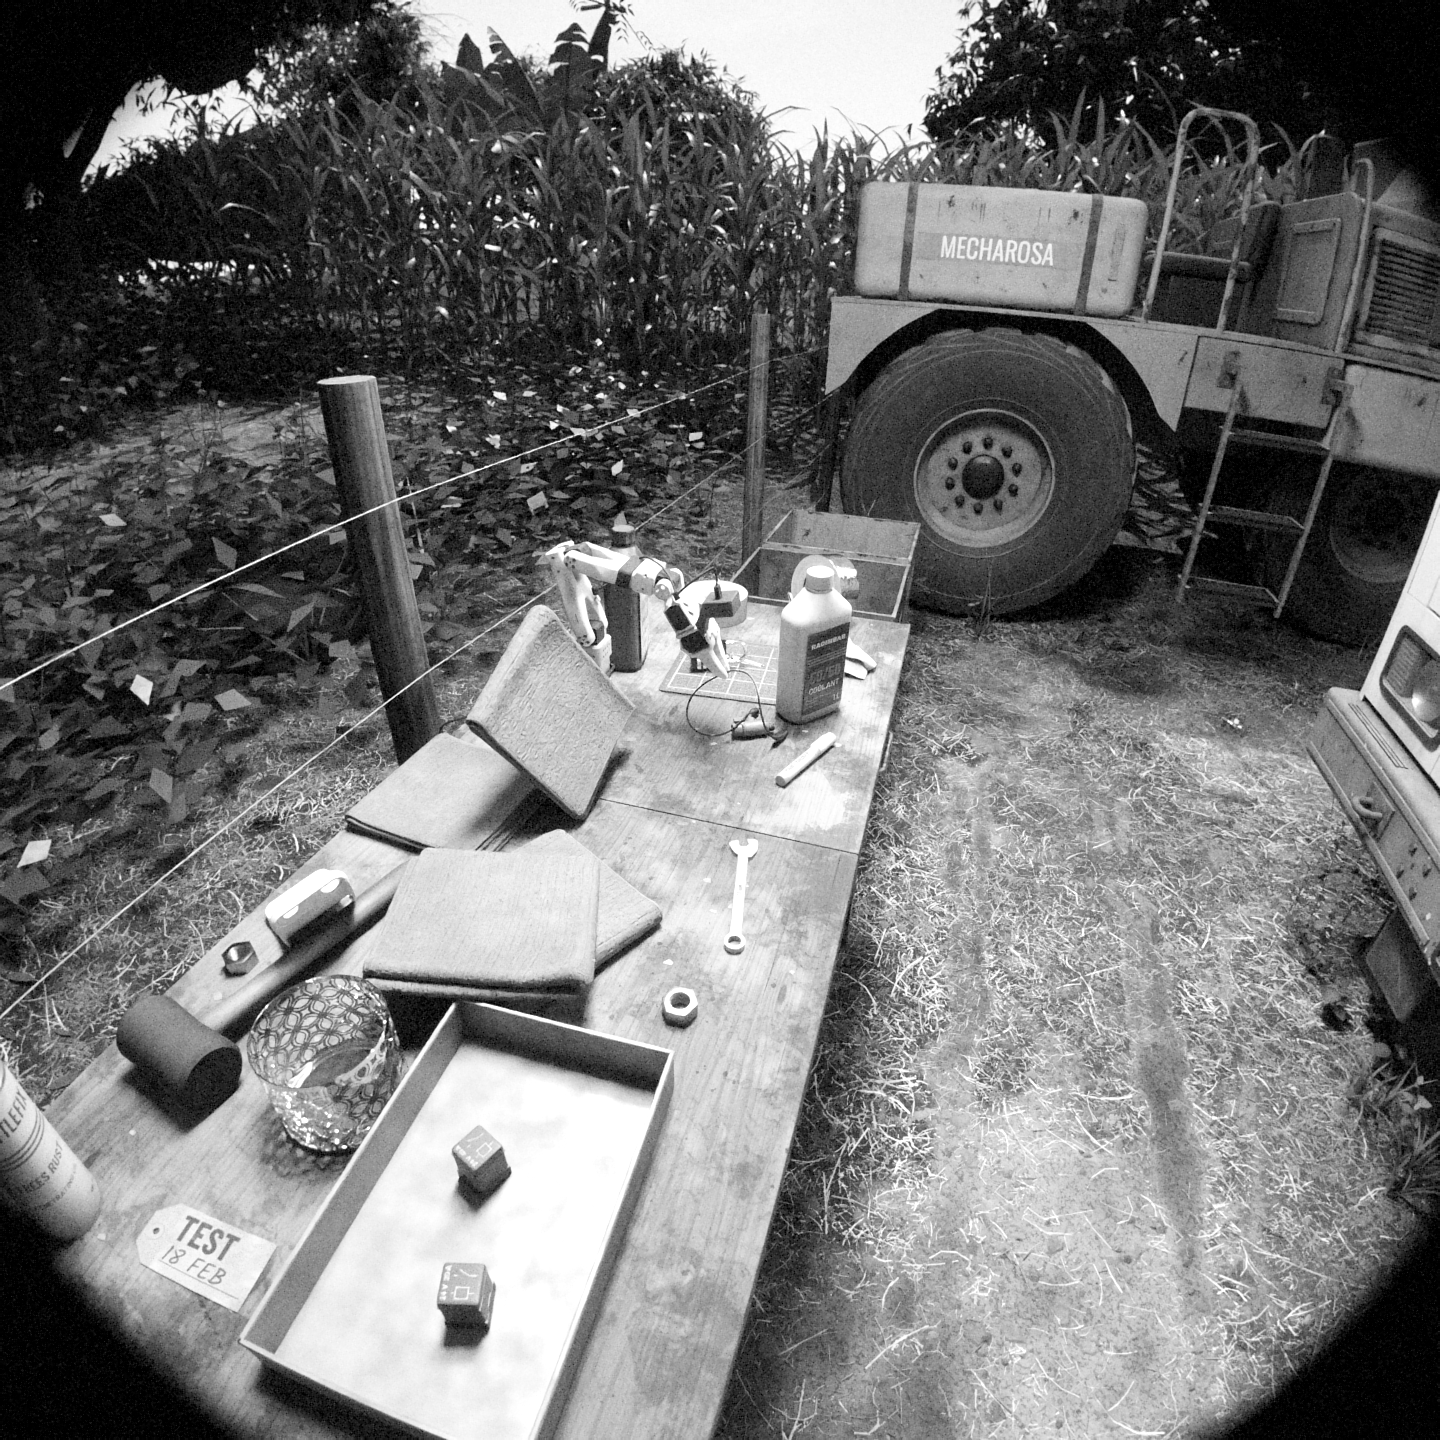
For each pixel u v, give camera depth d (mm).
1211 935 1931
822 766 1069
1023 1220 1309
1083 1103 1517
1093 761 2654
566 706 948
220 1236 499
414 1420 379
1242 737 2825
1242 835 2301
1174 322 3631
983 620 3727
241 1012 646
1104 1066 1595
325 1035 642
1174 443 3800
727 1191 563
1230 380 2810
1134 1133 1453
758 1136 603
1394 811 1485
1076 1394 1047
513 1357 452
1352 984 1769
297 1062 638
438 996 642
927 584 3636
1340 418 2597
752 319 2899
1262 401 2811
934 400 3242
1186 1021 1693
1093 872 2148
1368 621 3479
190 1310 449
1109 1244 1262
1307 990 1759
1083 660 3369
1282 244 3233
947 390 3206
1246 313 3695
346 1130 587
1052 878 2124
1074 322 3678
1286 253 3145
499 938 699
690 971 750
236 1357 427
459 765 1013
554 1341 463
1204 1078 1558
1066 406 3091
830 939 791
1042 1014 1719
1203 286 3508
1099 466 3161
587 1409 430
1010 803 2428
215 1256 486
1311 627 3615
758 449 3130
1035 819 2353
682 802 988
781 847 916
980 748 2708
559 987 664
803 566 1481
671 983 737
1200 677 3263
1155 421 3779
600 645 1120
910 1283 1217
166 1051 571
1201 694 3114
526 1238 522
